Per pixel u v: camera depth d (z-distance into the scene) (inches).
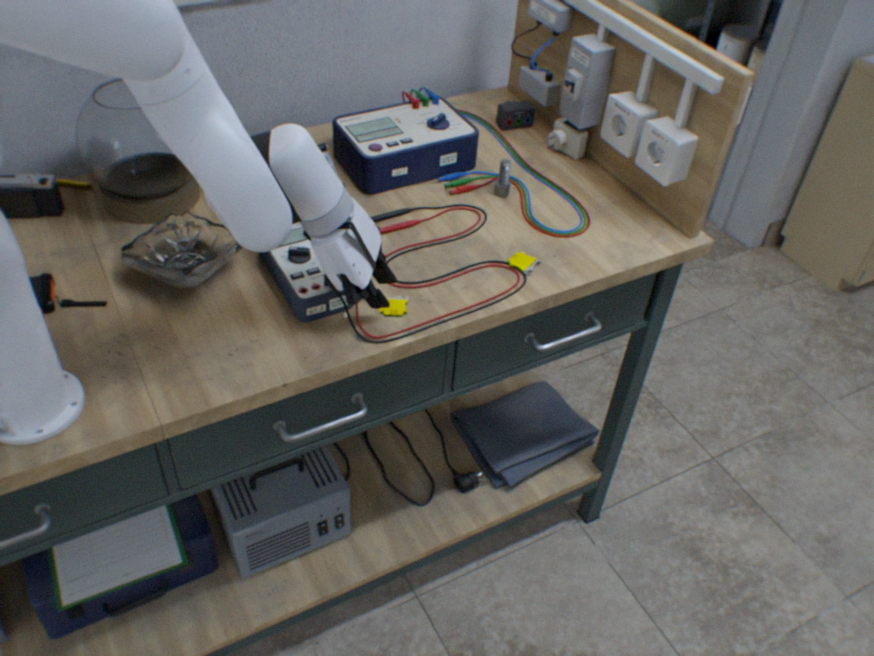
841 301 104.80
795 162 104.11
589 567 74.56
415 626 69.58
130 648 59.00
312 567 64.49
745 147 106.80
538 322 53.62
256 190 35.19
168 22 28.95
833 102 99.79
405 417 76.47
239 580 63.37
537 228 54.96
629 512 79.23
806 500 81.28
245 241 36.59
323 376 44.71
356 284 43.51
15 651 58.45
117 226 53.17
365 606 70.71
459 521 68.28
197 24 56.79
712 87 48.78
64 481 42.19
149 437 41.26
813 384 93.41
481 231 54.65
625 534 77.35
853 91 95.57
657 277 57.96
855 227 100.56
